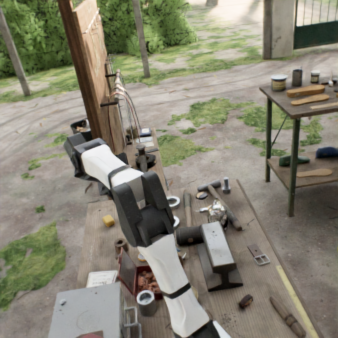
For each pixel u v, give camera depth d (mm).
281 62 5757
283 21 5703
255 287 977
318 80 2438
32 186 3249
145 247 662
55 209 2884
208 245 1003
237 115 4105
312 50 6176
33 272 2294
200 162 3267
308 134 3470
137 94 5204
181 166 3244
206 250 1011
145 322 922
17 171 3540
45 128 4461
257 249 1094
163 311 945
